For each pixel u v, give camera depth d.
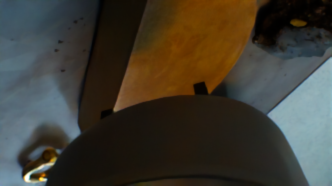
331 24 0.252
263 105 0.377
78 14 0.214
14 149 0.269
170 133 0.120
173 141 0.117
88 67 0.241
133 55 0.202
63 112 0.264
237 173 0.090
